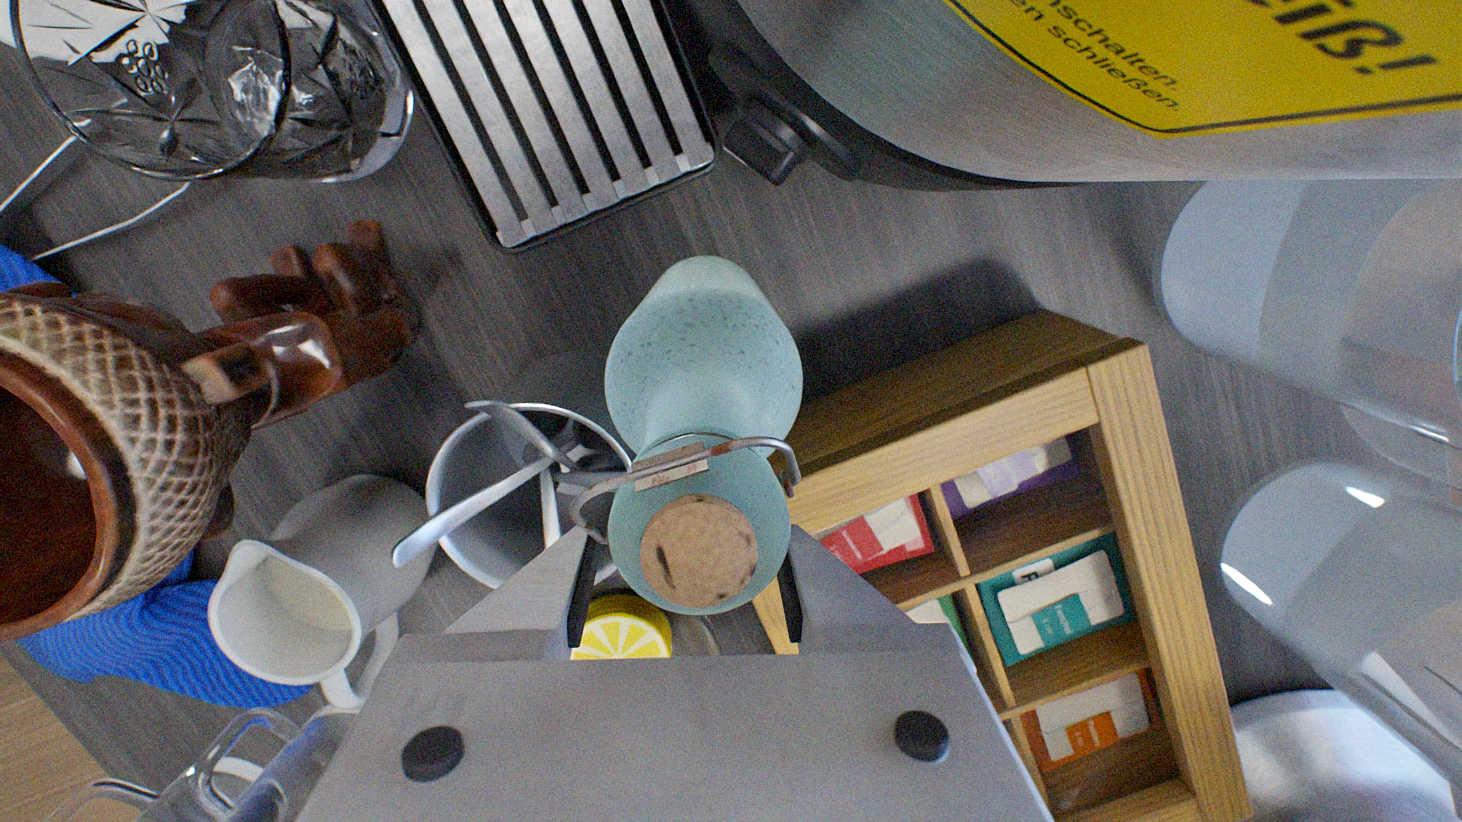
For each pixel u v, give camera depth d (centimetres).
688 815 6.9
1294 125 8.0
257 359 20.4
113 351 16.2
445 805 6.8
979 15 9.3
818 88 19.8
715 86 31.9
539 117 29.9
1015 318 36.0
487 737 7.6
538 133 30.1
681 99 30.0
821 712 8.2
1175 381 37.6
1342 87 6.7
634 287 34.3
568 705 8.1
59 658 36.2
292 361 24.3
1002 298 35.6
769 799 7.1
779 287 34.8
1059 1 7.8
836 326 35.5
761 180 33.2
